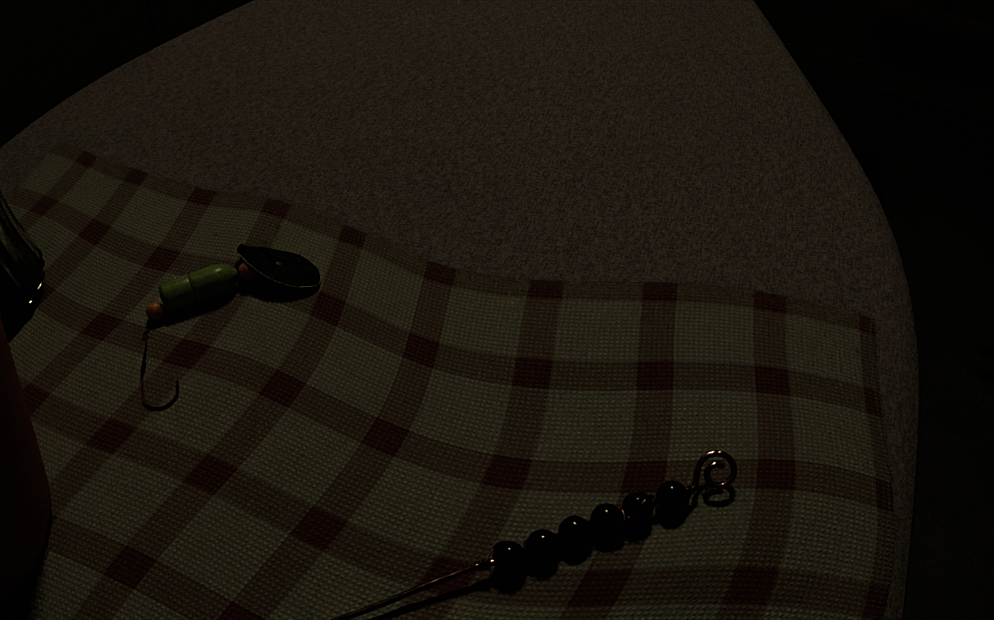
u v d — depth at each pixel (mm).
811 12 2011
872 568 213
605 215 317
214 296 289
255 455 246
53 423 255
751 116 361
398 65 396
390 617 210
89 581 216
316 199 329
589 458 243
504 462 243
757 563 216
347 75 392
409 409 257
